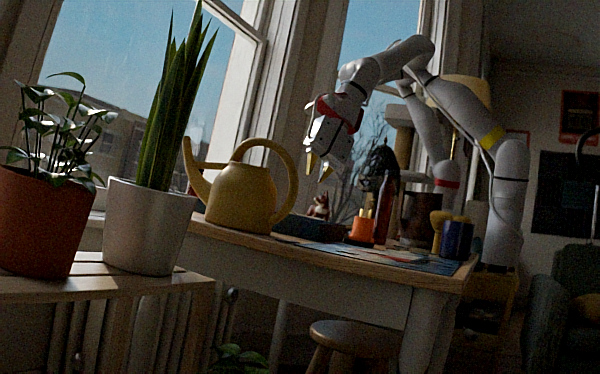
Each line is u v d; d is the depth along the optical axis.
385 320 0.769
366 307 0.791
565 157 4.585
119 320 0.791
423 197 1.391
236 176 0.960
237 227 0.920
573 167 4.503
